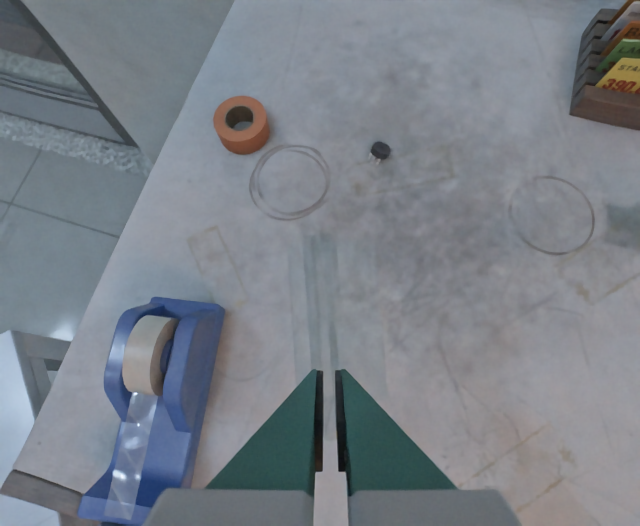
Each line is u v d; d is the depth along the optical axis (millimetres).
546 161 369
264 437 93
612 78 348
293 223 363
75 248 1151
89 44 682
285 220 364
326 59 415
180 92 736
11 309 1107
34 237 1168
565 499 289
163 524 61
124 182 1207
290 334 334
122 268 358
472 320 330
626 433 300
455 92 396
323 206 367
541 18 418
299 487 75
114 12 591
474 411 310
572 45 406
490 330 327
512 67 402
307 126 392
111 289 353
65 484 308
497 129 381
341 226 360
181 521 62
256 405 319
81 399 326
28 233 1173
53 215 1187
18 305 1109
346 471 103
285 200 370
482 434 305
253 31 430
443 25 421
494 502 64
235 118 390
